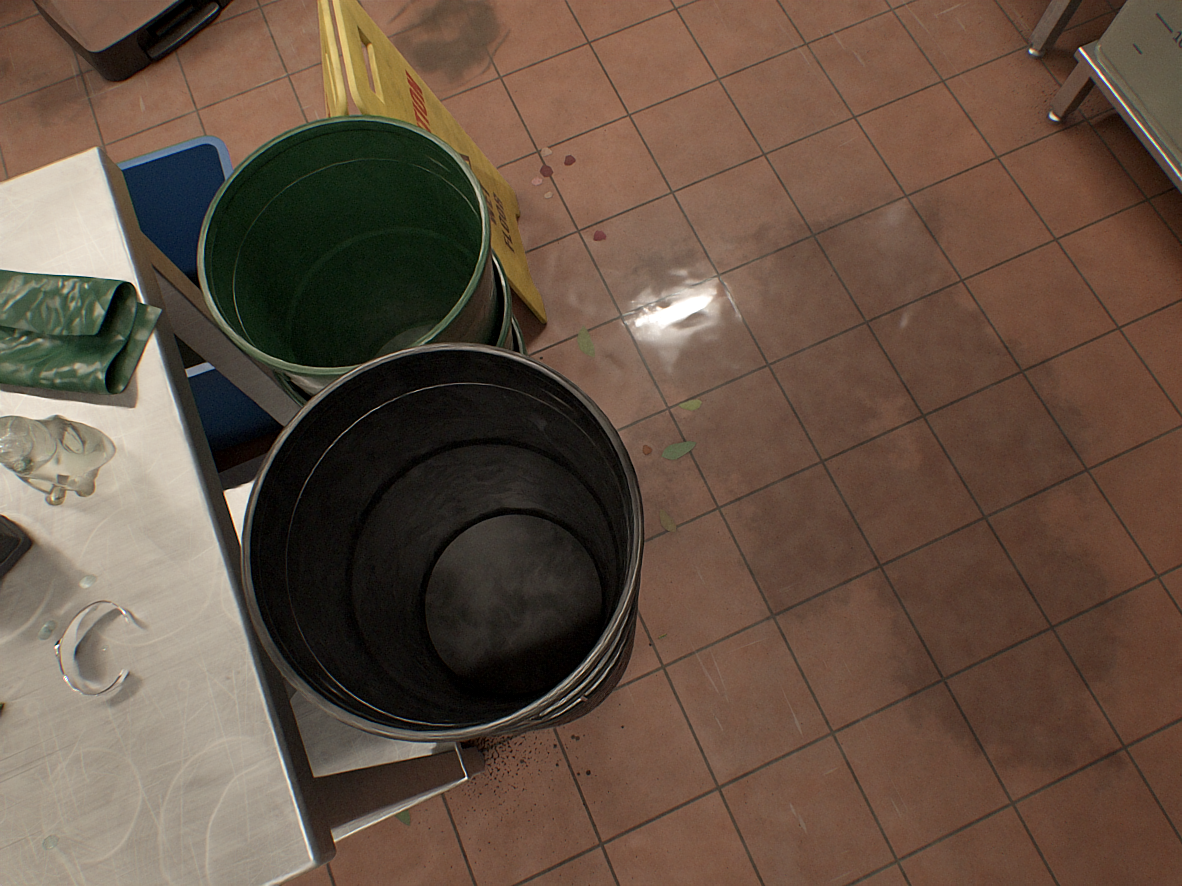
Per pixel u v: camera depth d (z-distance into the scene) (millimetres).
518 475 786
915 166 1670
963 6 1782
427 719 571
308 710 1211
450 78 1779
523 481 800
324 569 643
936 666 1384
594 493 697
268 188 789
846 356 1554
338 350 1002
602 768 1358
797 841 1314
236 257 783
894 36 1766
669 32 1793
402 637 777
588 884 1308
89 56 1763
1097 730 1344
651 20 1805
